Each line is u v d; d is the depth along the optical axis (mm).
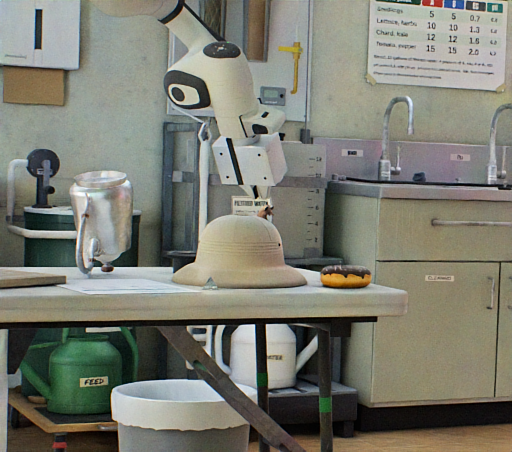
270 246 3026
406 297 3016
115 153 5563
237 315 2830
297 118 5876
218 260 2984
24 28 5258
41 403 5079
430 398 5547
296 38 5814
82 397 4876
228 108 2944
